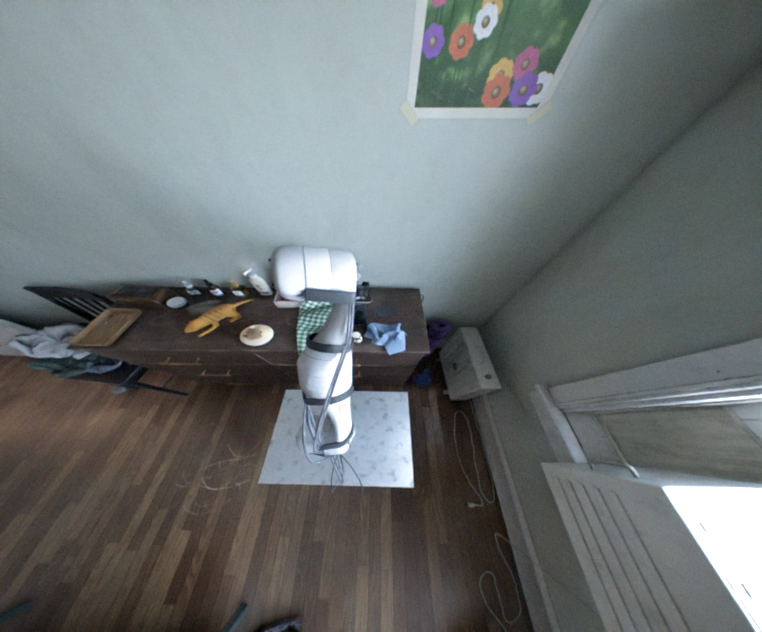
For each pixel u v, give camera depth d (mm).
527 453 981
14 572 1006
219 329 873
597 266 683
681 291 494
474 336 1254
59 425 1407
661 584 395
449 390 1511
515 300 1084
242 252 849
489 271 934
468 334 1263
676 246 503
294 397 774
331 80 426
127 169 579
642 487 429
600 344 670
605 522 496
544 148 525
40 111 474
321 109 465
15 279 1024
